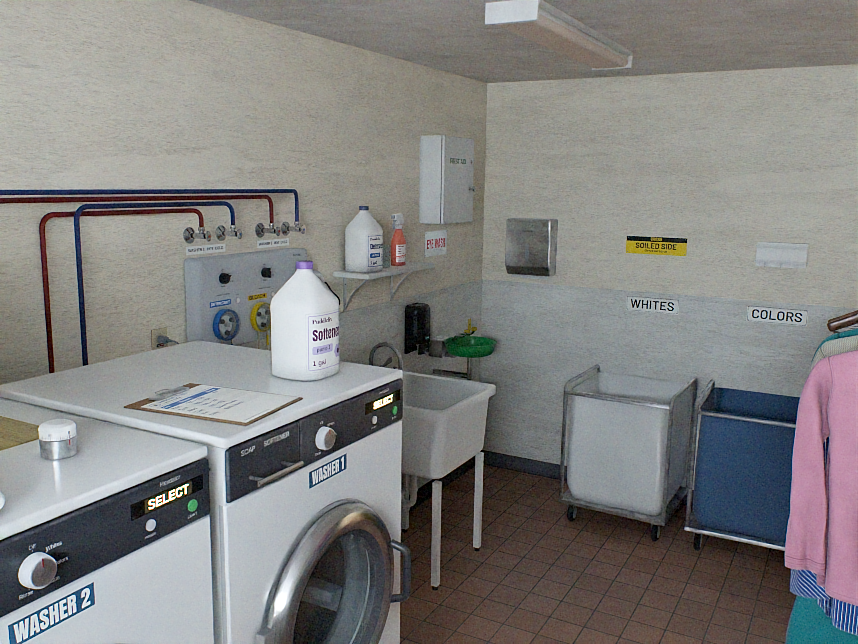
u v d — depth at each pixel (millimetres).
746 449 3817
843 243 4034
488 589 3627
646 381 4519
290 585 1717
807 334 4174
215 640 1635
